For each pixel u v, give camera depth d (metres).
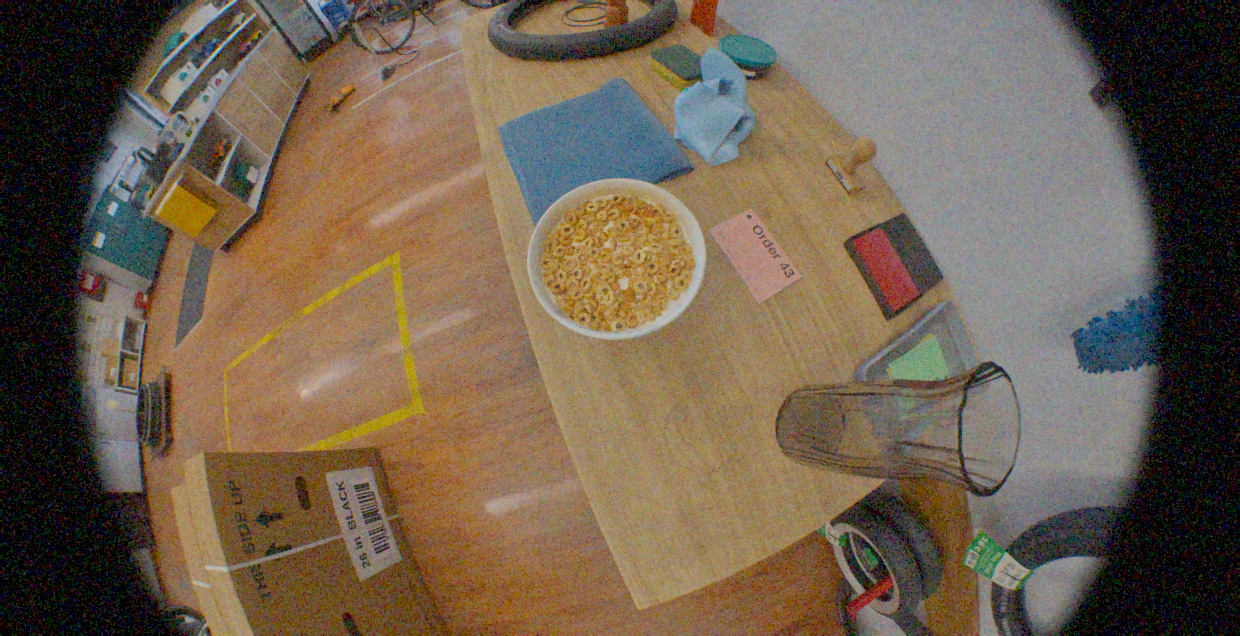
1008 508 0.232
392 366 1.196
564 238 0.298
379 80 1.904
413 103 1.713
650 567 0.254
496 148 0.400
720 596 0.896
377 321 1.258
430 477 1.064
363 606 0.607
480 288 1.272
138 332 1.324
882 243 0.320
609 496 0.276
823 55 0.359
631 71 0.438
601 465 0.285
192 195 0.941
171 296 1.540
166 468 1.001
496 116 0.422
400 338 1.229
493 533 1.000
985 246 0.247
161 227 1.705
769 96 0.413
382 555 0.819
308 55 2.383
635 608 0.901
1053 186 0.132
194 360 1.281
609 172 0.368
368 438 1.110
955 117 0.219
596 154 0.378
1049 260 0.161
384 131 1.653
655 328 0.255
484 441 1.100
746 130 0.358
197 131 0.834
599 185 0.300
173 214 0.890
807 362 0.301
